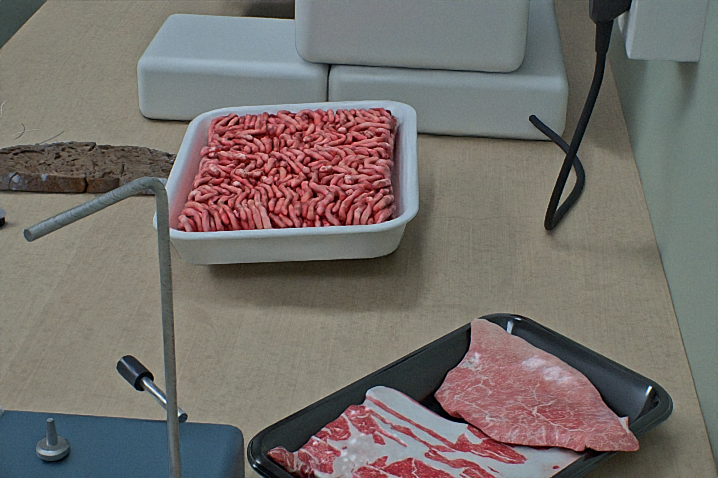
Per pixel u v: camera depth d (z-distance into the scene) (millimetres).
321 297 898
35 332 849
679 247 895
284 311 880
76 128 1148
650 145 1045
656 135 1019
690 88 891
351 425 731
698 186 843
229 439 662
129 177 1029
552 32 1230
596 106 1226
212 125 1043
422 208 1025
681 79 927
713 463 745
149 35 1371
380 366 824
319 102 1142
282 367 820
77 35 1365
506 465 708
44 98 1208
